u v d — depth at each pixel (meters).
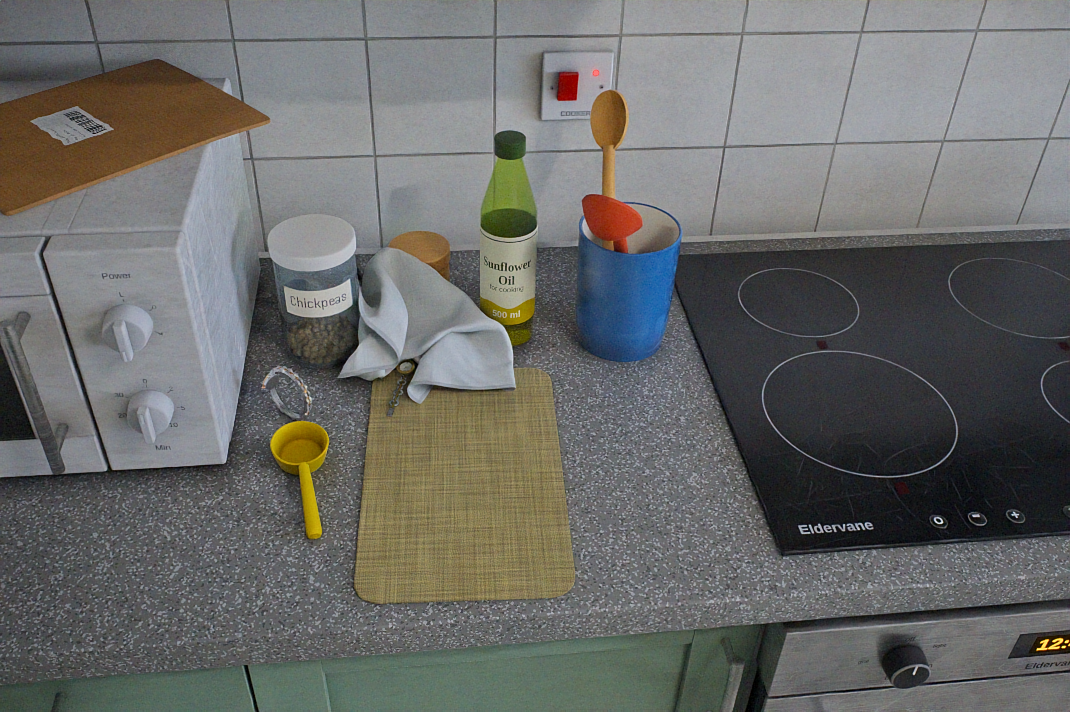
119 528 0.956
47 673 0.863
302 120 1.224
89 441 0.967
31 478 1.004
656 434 1.083
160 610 0.884
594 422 1.095
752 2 1.199
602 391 1.137
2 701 0.935
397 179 1.288
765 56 1.244
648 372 1.166
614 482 1.025
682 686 1.055
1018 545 0.975
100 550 0.935
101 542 0.942
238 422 1.078
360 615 0.887
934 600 0.949
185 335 0.905
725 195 1.360
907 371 1.173
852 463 1.049
